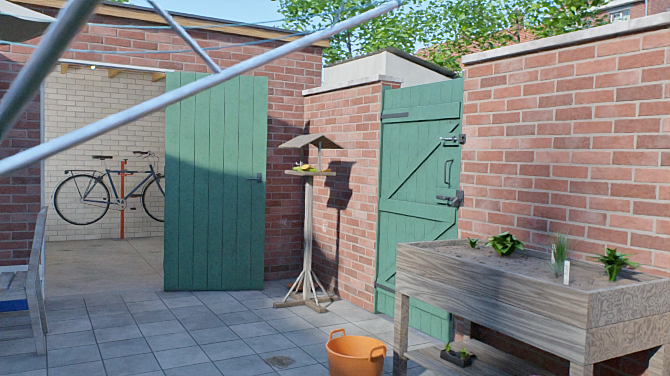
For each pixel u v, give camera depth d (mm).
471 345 3150
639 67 2410
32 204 4293
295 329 3868
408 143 3946
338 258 4834
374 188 4312
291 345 3541
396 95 4073
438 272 2687
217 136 4798
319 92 5126
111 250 6717
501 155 3129
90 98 7376
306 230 4488
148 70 4700
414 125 3880
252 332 3775
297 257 5520
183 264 4819
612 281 2316
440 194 3593
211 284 4872
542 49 2873
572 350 2013
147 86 7739
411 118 3878
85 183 7415
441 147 3621
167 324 3893
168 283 4807
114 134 7561
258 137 4859
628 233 2459
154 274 5476
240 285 4917
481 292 2426
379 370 2823
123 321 3928
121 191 7516
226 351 3397
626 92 2462
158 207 7932
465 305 2518
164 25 4711
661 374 2248
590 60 2625
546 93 2853
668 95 2297
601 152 2574
